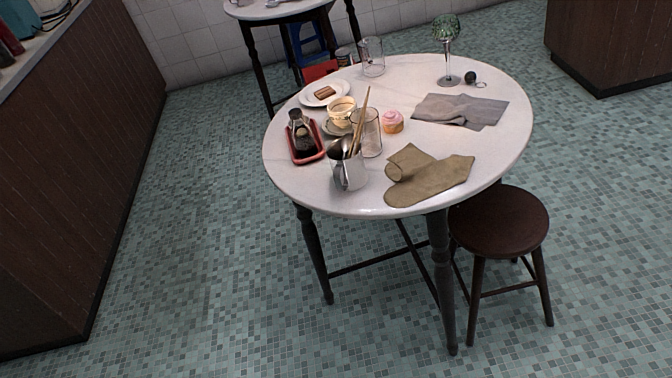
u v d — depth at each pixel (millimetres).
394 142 1166
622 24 2006
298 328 1678
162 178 2607
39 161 1782
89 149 2150
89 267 1923
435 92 1301
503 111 1156
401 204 990
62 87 2063
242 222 2180
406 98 1310
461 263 1740
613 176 1904
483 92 1250
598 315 1477
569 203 1846
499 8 3340
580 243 1694
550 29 2550
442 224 1076
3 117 1651
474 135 1118
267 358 1613
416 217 1966
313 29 3325
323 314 1700
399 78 1403
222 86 3345
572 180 1935
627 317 1452
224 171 2529
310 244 1466
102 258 2031
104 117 2364
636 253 1614
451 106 1220
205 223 2232
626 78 2204
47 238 1717
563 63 2542
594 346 1407
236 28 3237
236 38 3285
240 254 2024
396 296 1691
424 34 3281
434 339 1534
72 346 1837
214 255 2054
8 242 1527
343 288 1769
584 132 2144
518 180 2002
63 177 1904
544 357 1414
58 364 1785
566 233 1741
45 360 1813
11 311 1626
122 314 1908
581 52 2304
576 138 2125
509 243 1219
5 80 1720
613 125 2138
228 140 2764
